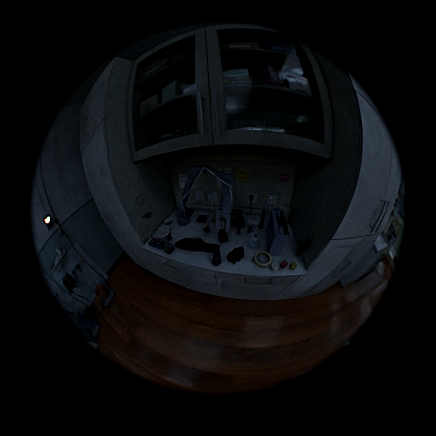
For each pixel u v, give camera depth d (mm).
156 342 389
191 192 976
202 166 586
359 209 176
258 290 654
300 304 688
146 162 639
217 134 334
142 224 663
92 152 332
